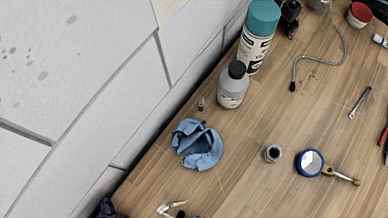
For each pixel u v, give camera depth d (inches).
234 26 25.29
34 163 10.43
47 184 12.38
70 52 8.85
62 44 8.24
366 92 24.25
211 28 20.16
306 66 25.58
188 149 23.00
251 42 20.06
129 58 13.00
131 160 22.87
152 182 22.10
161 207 17.87
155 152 23.00
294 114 23.86
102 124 14.36
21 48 6.71
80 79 10.33
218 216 20.98
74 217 18.46
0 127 7.51
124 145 19.46
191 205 21.36
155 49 14.56
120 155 19.75
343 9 28.36
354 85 24.75
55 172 12.53
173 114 25.72
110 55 11.22
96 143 15.03
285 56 26.01
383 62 25.70
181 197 21.61
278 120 23.71
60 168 12.80
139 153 23.71
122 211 21.24
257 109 24.13
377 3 30.99
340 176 21.16
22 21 6.17
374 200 20.61
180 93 23.59
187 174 22.28
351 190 21.13
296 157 22.48
